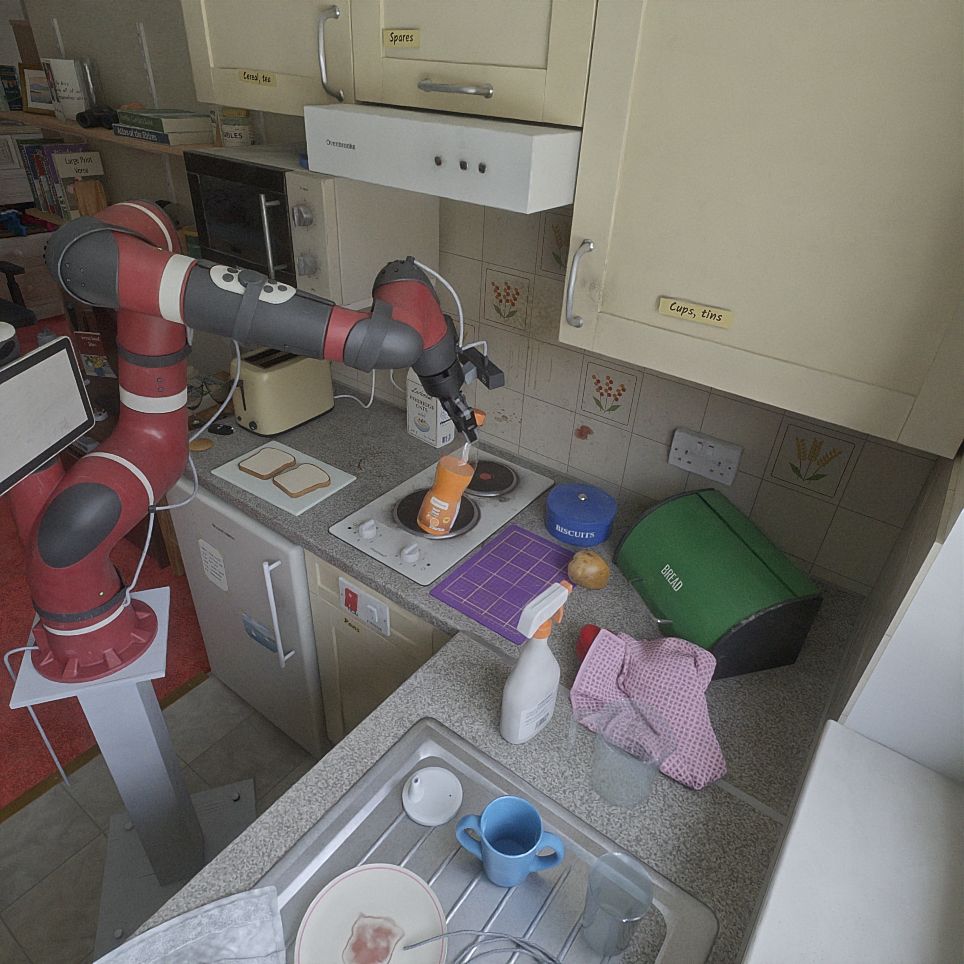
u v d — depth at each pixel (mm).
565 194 1028
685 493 1355
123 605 1195
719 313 985
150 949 768
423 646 1358
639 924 822
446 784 957
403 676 1476
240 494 1554
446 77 1090
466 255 1599
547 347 1571
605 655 1108
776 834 930
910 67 750
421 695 1097
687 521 1294
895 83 763
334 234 1327
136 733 1331
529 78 1008
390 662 1468
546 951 792
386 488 1609
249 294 848
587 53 943
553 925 820
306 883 845
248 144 1705
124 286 833
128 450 1095
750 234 922
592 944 805
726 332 999
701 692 1049
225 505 1606
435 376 1084
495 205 990
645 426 1502
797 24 794
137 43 2006
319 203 1286
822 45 788
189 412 2130
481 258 1577
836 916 684
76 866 1664
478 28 1030
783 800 974
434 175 1033
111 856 1677
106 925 1547
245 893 820
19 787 1830
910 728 835
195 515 1690
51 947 1515
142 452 1109
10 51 4484
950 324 822
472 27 1036
